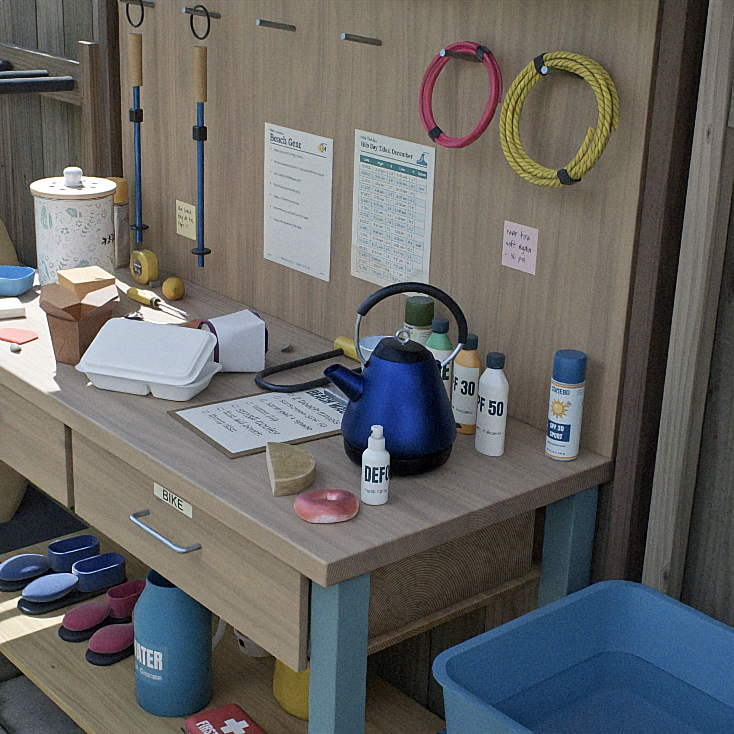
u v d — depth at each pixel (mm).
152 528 2199
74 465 2374
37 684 2732
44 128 3489
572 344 2178
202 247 2869
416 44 2318
